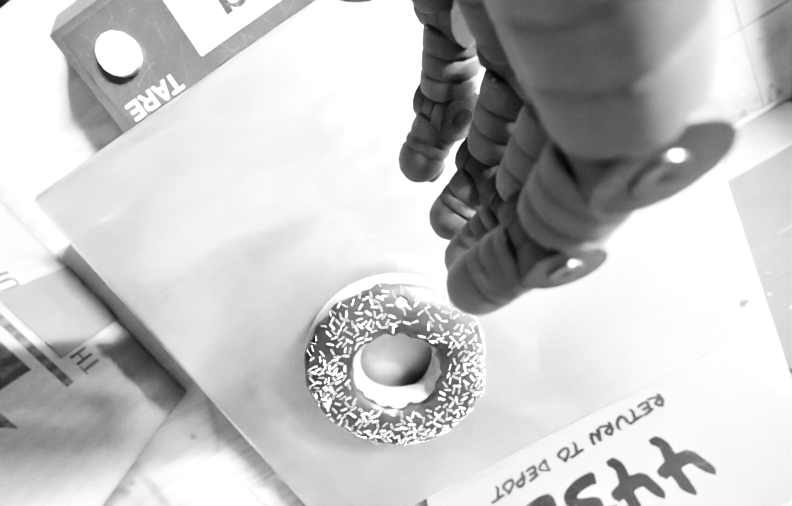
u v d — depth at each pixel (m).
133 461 0.231
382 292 0.196
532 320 0.238
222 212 0.210
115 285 0.219
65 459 0.201
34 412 0.200
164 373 0.288
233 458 0.320
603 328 0.242
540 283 0.059
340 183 0.209
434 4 0.080
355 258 0.221
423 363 0.243
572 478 0.276
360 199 0.211
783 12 1.052
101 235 0.210
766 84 1.104
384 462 0.263
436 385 0.214
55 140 0.244
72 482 0.198
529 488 0.288
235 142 0.200
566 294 0.234
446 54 0.090
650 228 0.225
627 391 0.256
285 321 0.230
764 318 0.306
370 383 0.228
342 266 0.222
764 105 1.121
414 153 0.109
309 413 0.249
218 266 0.218
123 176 0.202
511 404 0.255
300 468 0.261
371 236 0.218
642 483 0.247
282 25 0.187
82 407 0.223
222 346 0.233
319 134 0.201
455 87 0.095
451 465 0.267
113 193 0.204
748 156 0.968
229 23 0.195
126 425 0.240
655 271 0.232
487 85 0.082
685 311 0.241
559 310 0.237
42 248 0.257
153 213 0.208
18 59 0.230
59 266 0.261
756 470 0.219
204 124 0.197
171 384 0.288
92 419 0.224
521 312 0.236
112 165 0.200
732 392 0.260
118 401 0.244
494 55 0.073
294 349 0.236
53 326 0.233
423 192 0.212
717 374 0.276
